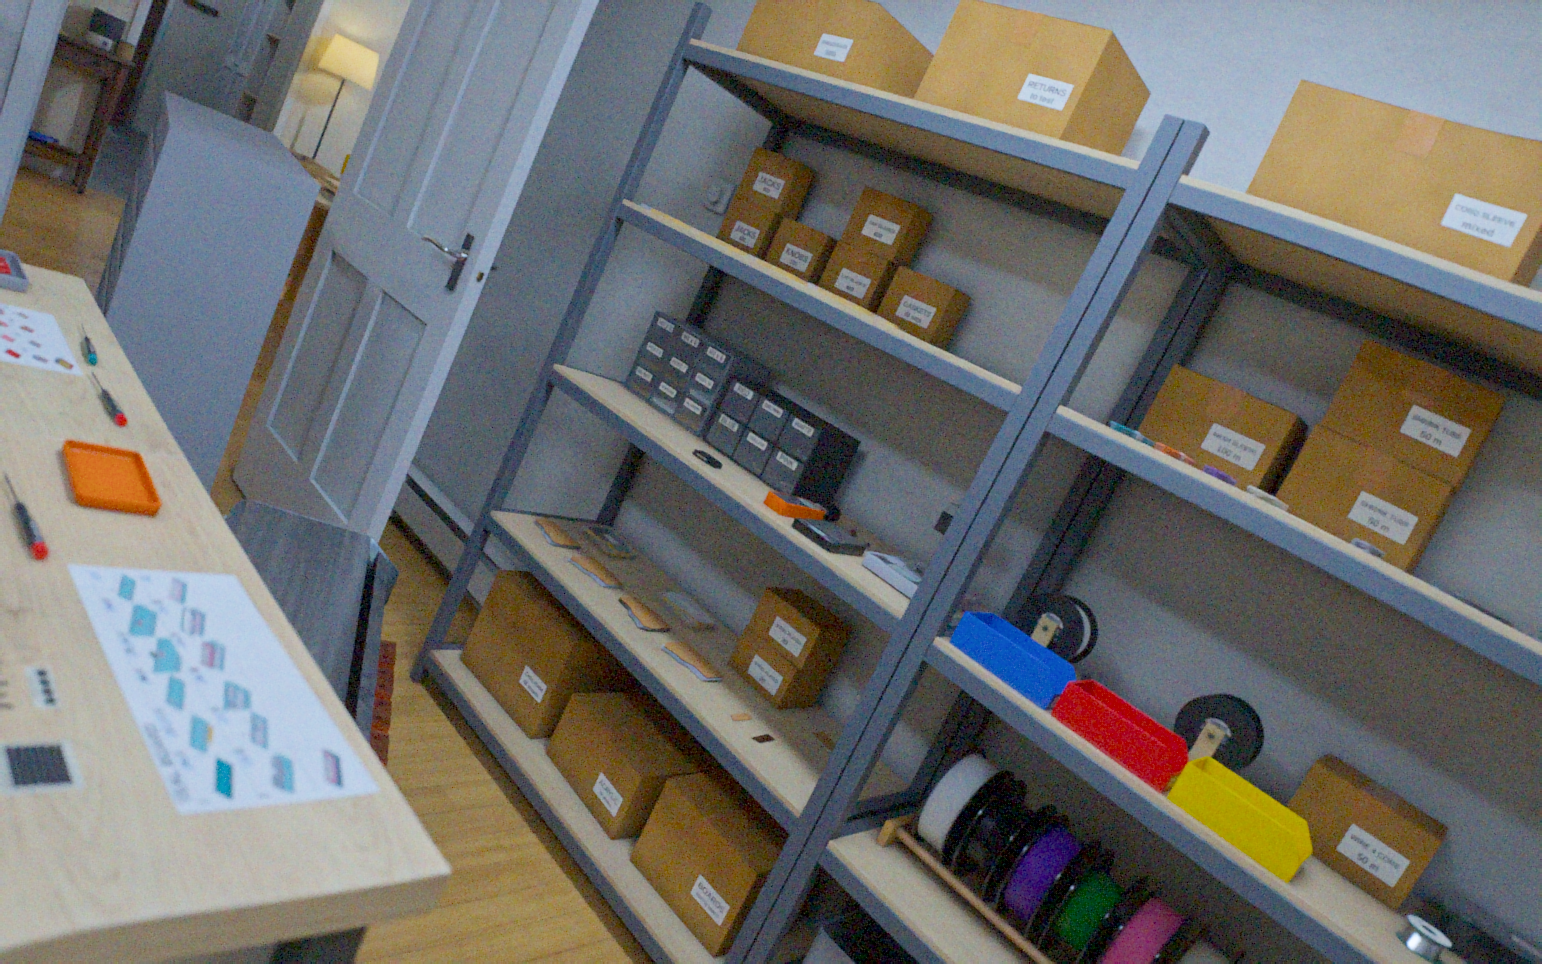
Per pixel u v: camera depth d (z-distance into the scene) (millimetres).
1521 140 1205
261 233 1977
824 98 1892
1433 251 1255
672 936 1860
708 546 2455
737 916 1841
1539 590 1391
